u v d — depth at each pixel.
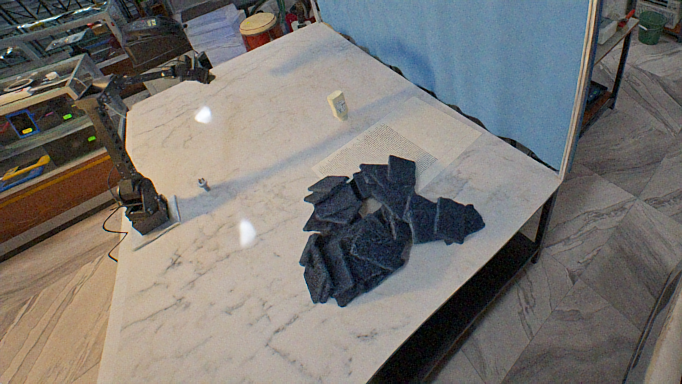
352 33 2.073
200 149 1.370
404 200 1.023
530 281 1.396
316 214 1.008
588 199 1.736
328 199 1.066
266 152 1.345
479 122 1.905
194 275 0.891
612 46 1.758
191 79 1.492
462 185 1.145
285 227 1.033
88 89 0.940
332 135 1.416
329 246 0.878
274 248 0.964
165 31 2.083
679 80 2.460
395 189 1.074
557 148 1.104
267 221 1.054
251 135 1.439
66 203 1.740
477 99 1.368
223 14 4.593
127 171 0.971
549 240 1.565
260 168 1.269
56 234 1.779
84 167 1.734
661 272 1.334
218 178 1.225
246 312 0.800
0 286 1.578
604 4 1.695
